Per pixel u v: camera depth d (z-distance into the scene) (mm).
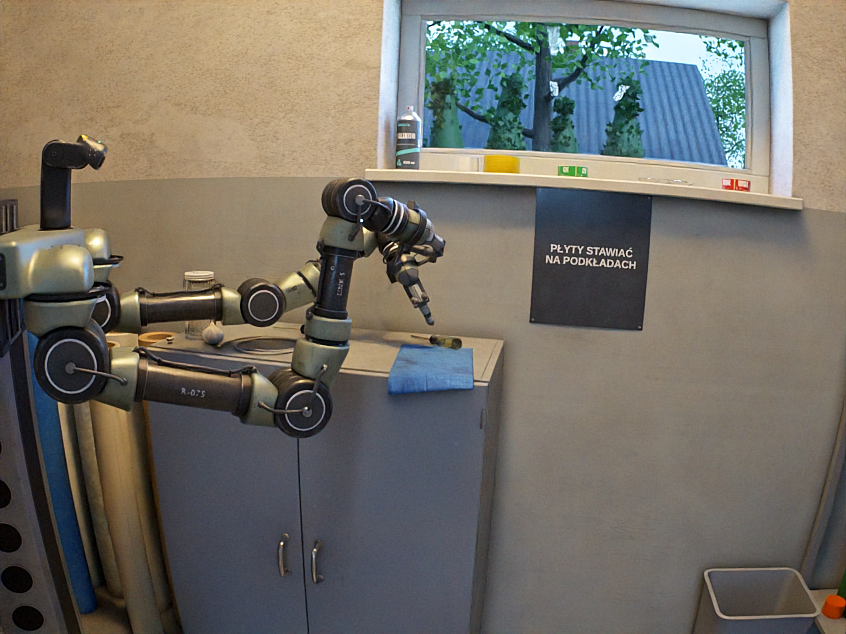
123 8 1669
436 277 1613
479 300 1600
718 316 1482
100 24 1694
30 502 936
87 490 1822
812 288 1415
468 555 1287
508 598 1728
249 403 947
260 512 1375
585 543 1652
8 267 716
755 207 1418
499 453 1657
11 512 894
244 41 1610
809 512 1503
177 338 1470
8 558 898
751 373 1485
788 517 1519
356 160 1604
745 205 1423
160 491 1430
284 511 1361
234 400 939
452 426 1245
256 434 1340
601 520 1631
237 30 1608
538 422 1622
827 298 1410
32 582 923
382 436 1279
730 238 1445
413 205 1080
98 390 806
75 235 940
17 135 1828
